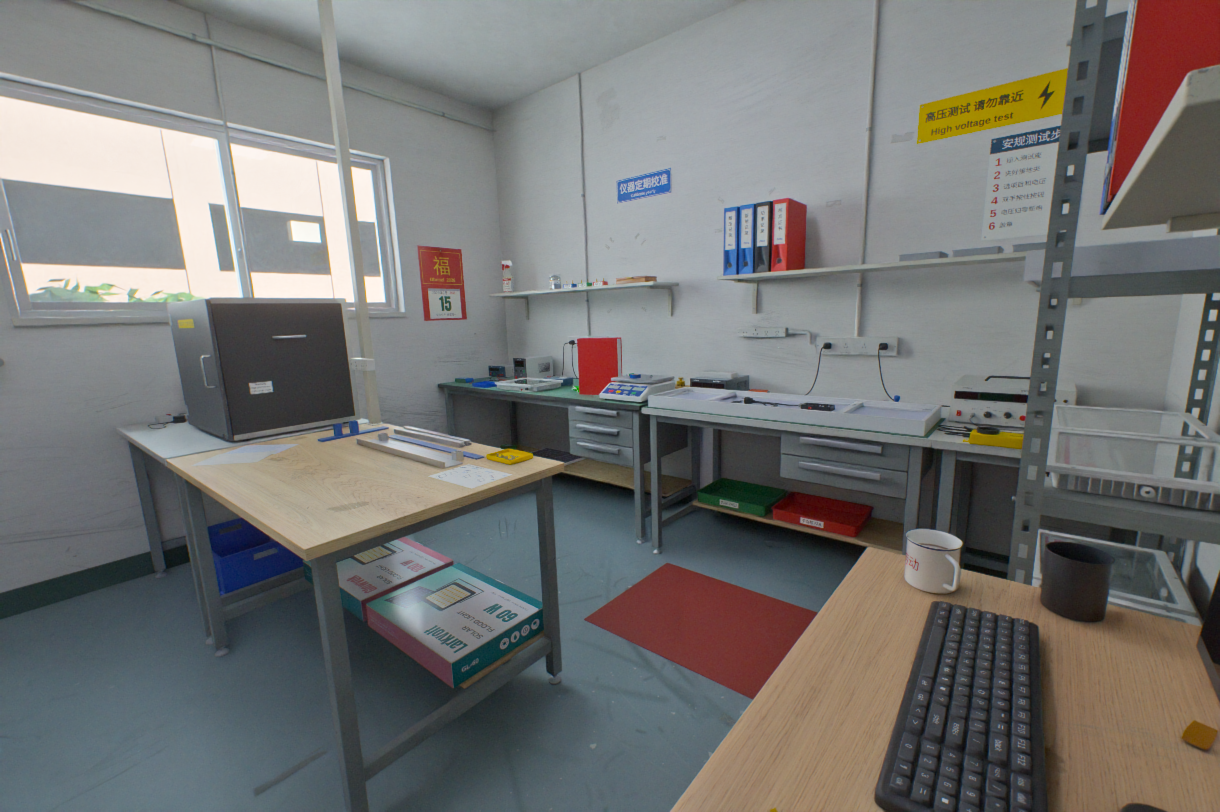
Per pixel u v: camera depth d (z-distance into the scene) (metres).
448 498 1.373
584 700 1.714
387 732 1.609
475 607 1.787
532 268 4.002
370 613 1.822
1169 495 0.876
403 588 1.929
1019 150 2.107
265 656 1.998
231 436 2.082
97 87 2.401
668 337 3.314
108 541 2.568
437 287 3.791
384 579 2.002
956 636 0.754
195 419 2.368
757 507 2.713
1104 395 2.065
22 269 2.334
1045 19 2.005
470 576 2.002
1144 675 0.698
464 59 3.199
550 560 1.710
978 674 0.674
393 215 3.516
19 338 2.289
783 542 2.823
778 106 2.668
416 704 1.722
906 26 2.280
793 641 1.977
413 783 1.430
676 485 3.235
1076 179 0.841
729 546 2.795
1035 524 0.945
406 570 2.067
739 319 2.988
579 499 3.579
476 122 3.918
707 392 2.773
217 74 2.707
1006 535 2.343
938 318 2.374
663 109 3.082
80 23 2.345
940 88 2.238
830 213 2.592
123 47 2.454
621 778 1.424
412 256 3.627
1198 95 0.278
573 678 1.819
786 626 2.071
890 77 2.345
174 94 2.603
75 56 2.342
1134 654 0.739
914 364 2.464
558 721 1.629
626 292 3.468
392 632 1.730
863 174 2.473
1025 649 0.716
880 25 2.339
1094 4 1.919
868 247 2.508
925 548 0.899
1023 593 0.899
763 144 2.746
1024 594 0.896
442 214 3.773
